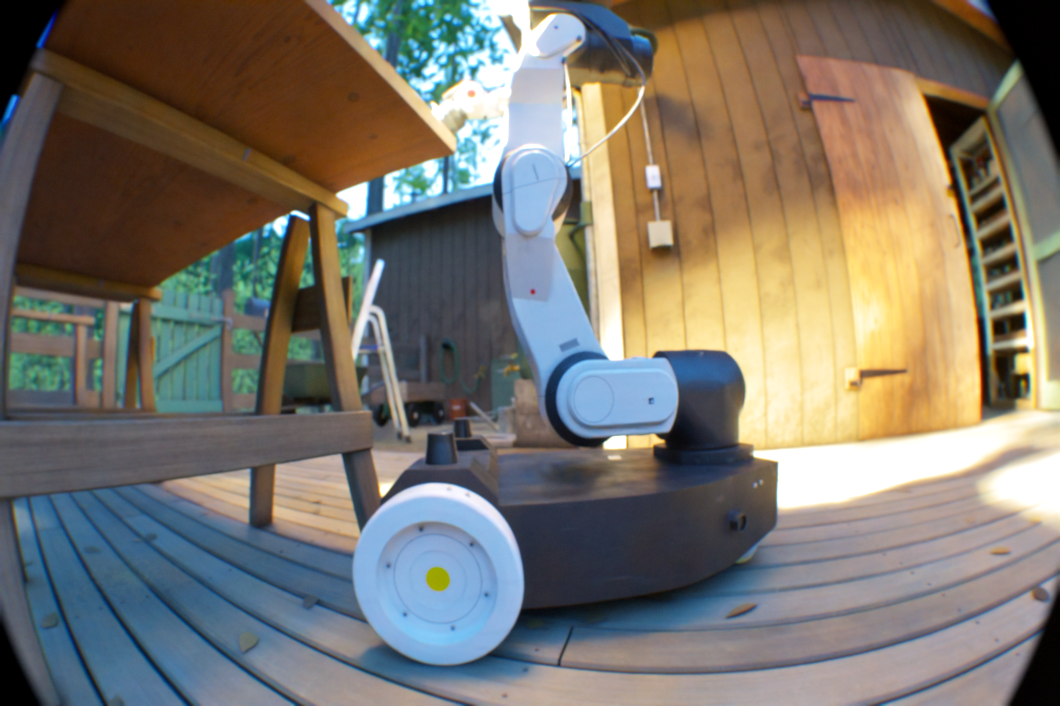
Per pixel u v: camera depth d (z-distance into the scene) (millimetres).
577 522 491
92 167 455
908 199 1449
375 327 3120
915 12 1286
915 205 1433
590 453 885
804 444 1676
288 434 582
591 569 489
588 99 2055
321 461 1986
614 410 628
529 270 660
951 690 167
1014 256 1373
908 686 211
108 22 212
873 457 1209
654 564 496
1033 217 988
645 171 1967
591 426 626
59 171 400
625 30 709
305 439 618
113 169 499
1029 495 400
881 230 1521
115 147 445
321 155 705
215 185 706
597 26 707
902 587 381
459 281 5978
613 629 494
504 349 5715
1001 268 1655
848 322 1612
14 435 169
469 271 5932
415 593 429
